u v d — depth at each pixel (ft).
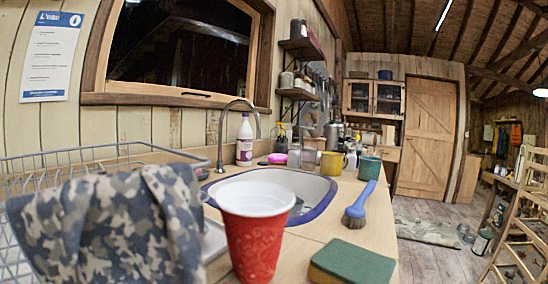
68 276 0.192
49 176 0.547
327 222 1.082
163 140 1.614
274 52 3.142
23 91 0.343
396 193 9.171
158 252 0.426
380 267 0.529
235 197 0.666
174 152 0.897
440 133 7.546
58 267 0.172
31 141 0.475
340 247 0.678
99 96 0.941
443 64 6.730
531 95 3.653
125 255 0.374
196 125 1.959
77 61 0.724
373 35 11.218
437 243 4.192
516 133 5.713
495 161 8.788
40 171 0.533
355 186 1.789
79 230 0.232
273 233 0.514
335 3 7.164
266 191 0.701
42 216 0.166
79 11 0.564
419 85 7.892
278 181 2.312
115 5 0.956
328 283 0.550
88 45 0.760
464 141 6.650
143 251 0.409
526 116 4.522
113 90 1.247
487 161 9.624
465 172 6.994
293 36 3.024
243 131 2.292
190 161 1.867
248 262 0.524
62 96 0.675
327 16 5.652
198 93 2.069
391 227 0.976
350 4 9.197
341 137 4.328
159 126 1.554
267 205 0.698
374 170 1.901
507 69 5.782
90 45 0.774
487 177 8.928
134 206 0.406
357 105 9.570
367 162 1.923
